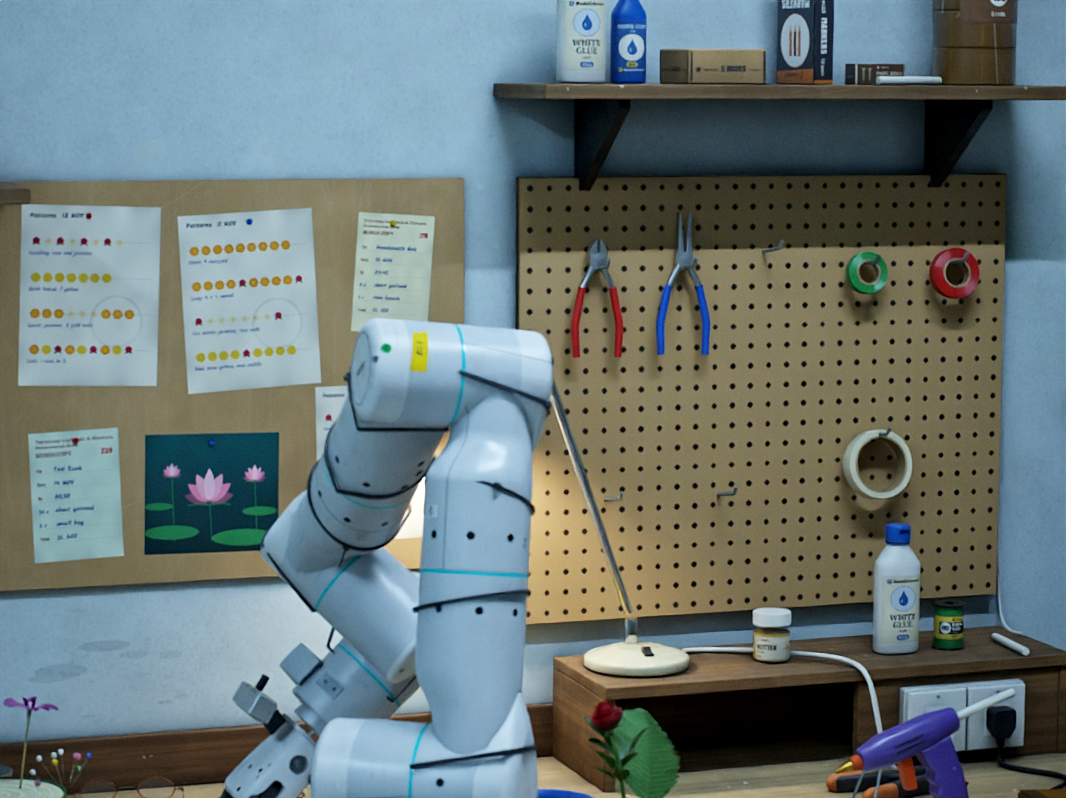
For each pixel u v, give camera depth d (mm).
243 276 3419
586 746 3494
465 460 2613
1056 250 3805
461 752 2582
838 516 3714
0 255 3318
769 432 3667
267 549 2948
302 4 3416
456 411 2633
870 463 3721
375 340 2610
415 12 3465
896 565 3605
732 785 3479
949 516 3770
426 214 3489
